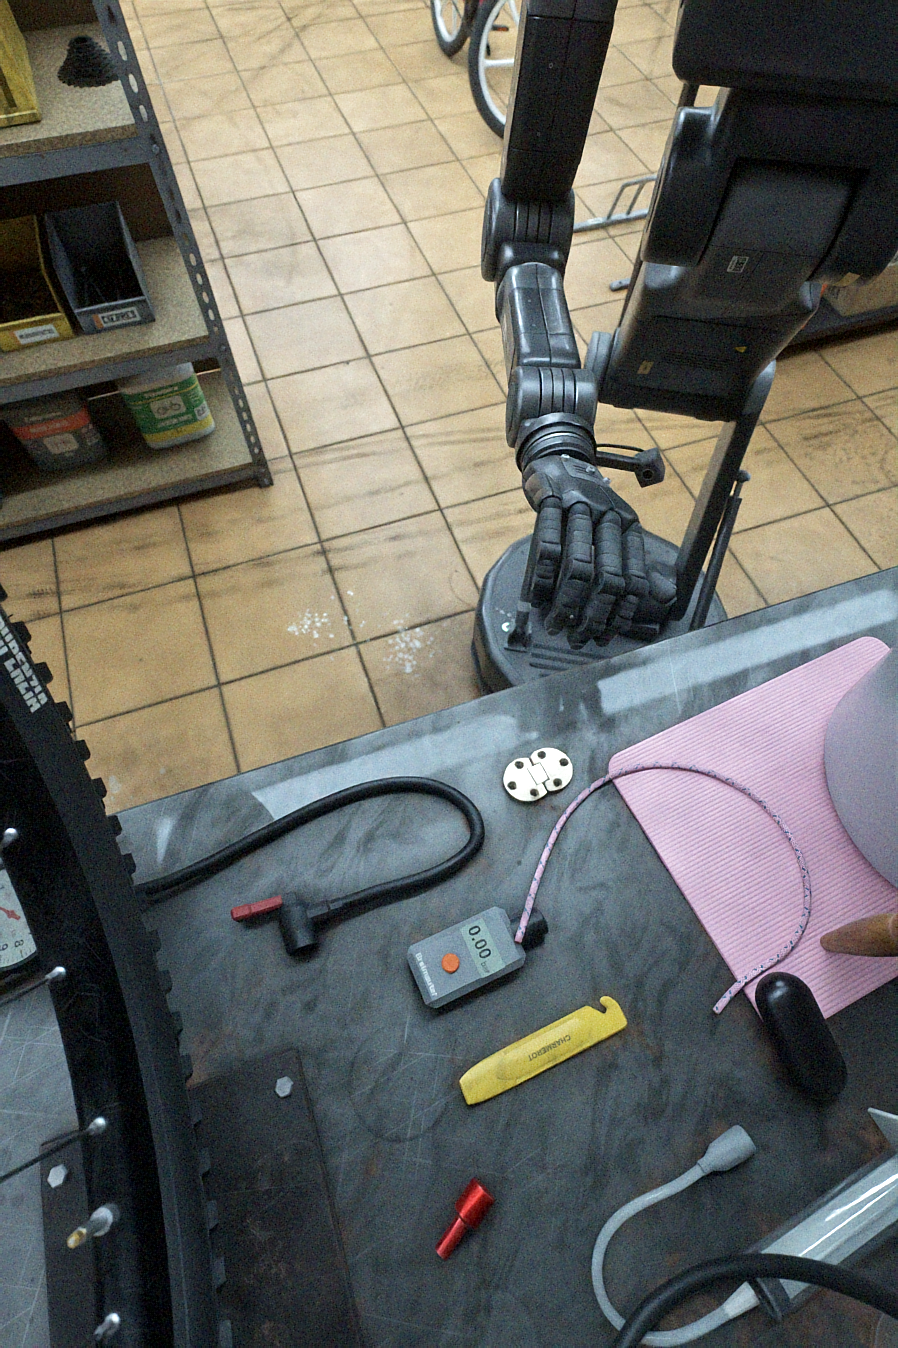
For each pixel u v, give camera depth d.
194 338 1.384
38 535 1.737
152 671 1.554
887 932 0.369
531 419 0.533
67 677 1.549
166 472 1.703
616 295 2.188
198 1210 0.332
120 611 1.630
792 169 0.616
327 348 2.069
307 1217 0.373
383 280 2.225
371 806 0.489
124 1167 0.310
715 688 0.533
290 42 3.008
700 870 0.465
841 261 0.650
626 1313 0.361
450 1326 0.359
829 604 0.569
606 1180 0.387
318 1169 0.383
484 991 0.433
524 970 0.439
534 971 0.438
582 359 2.045
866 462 1.850
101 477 1.696
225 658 1.569
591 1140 0.396
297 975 0.438
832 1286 0.307
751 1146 0.382
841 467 1.842
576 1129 0.399
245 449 1.738
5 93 1.084
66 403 1.553
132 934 0.363
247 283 2.219
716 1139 0.390
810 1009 0.402
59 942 0.325
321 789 0.495
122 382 1.557
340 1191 0.385
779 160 0.617
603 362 1.024
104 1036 0.327
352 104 2.760
